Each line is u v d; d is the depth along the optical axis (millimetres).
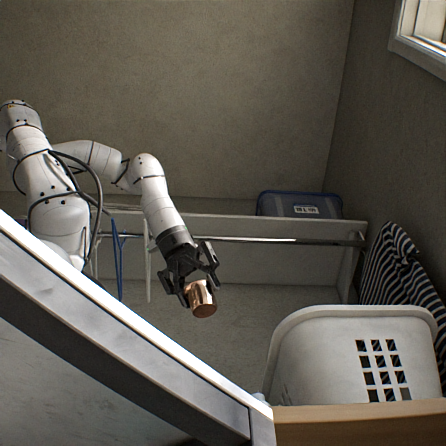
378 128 1682
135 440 455
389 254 1369
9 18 1905
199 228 1719
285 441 715
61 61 2039
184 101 2177
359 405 714
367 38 1774
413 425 713
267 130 2272
